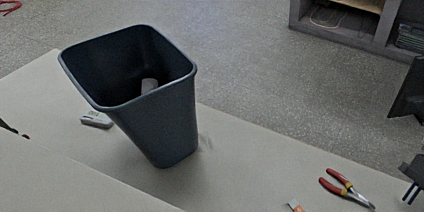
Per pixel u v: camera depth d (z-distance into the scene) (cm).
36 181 32.8
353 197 79.9
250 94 223.7
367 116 220.1
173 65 74.8
